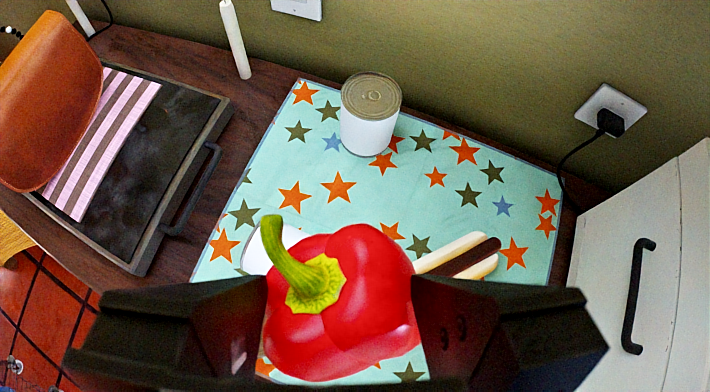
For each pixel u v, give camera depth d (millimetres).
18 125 335
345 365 145
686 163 293
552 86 453
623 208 403
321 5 483
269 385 54
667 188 319
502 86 497
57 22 339
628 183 551
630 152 484
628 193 401
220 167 534
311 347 136
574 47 379
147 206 446
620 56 353
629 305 289
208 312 79
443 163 560
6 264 1105
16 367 960
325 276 151
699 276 228
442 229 520
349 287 146
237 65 565
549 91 464
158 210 450
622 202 410
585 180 604
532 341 67
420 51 501
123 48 620
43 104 369
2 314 1082
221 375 83
